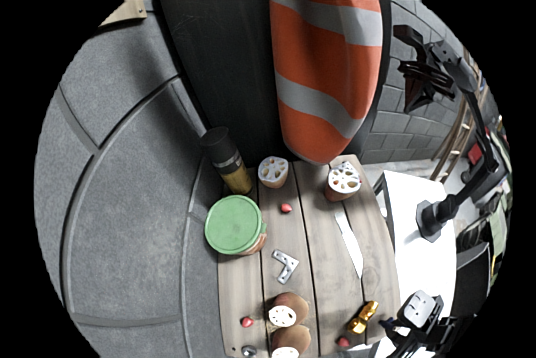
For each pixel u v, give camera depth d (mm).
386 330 127
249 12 119
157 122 176
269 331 214
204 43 163
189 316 161
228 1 87
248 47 191
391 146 985
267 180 326
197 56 185
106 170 87
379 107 679
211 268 289
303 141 304
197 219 289
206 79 238
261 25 149
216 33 150
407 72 131
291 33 117
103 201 81
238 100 300
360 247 285
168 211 198
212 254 311
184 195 249
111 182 95
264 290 270
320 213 347
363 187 365
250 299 261
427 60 64
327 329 198
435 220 304
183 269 200
